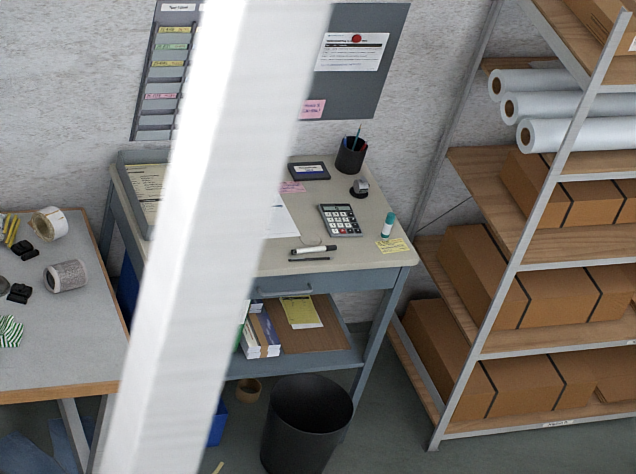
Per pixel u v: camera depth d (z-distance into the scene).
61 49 4.322
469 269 5.080
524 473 5.311
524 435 5.451
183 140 1.054
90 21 4.285
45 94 4.418
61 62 4.354
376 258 4.597
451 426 5.269
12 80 4.345
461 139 5.110
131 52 4.408
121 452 1.253
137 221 4.483
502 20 4.782
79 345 4.298
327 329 5.037
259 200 1.060
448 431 5.249
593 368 5.615
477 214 5.412
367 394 5.440
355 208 4.758
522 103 4.513
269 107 1.000
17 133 4.488
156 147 4.701
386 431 5.323
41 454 4.919
